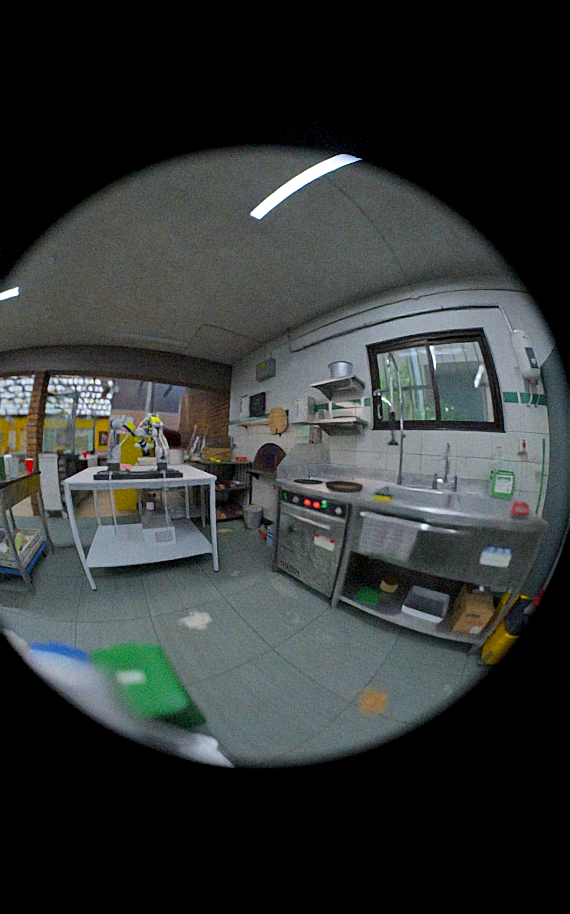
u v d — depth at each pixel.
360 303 1.369
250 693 0.379
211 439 4.141
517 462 0.442
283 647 0.696
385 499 0.801
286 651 0.665
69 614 0.469
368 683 0.333
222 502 3.302
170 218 0.441
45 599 0.427
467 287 0.434
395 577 1.012
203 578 1.342
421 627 0.482
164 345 2.450
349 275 1.064
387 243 0.546
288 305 1.673
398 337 1.163
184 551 1.384
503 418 0.550
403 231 0.361
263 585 1.314
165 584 1.169
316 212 0.462
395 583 0.873
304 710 0.259
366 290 1.200
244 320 2.000
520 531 0.199
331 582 1.033
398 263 0.701
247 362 3.038
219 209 0.455
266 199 0.379
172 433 5.030
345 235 0.623
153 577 1.217
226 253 0.926
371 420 1.473
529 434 0.335
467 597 0.392
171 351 2.687
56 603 0.473
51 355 1.385
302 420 1.944
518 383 0.361
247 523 2.492
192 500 2.836
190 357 2.939
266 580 1.384
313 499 1.190
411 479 1.170
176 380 2.849
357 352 1.508
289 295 1.499
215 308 1.721
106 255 0.542
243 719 0.216
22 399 3.187
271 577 1.425
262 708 0.287
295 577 1.295
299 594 1.192
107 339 1.866
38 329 0.855
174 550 1.373
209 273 1.153
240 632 0.812
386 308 1.168
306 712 0.245
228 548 1.912
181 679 0.400
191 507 2.636
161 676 0.211
